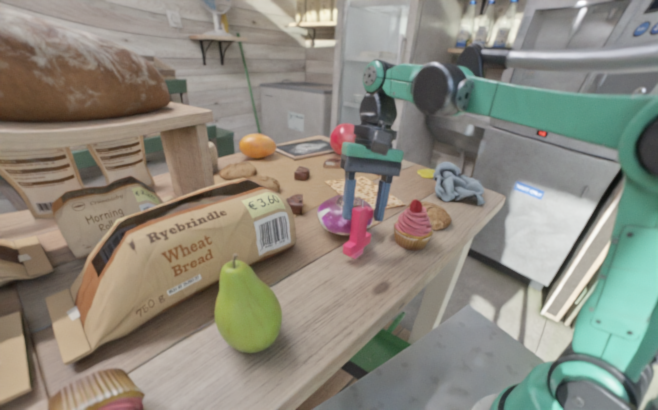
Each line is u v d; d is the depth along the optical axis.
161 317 0.332
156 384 0.265
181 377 0.274
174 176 0.553
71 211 0.365
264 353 0.308
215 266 0.352
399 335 1.147
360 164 0.368
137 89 0.349
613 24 1.180
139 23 1.652
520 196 1.504
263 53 2.343
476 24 1.702
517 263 1.691
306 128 2.346
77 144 0.301
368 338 0.365
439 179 0.653
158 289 0.303
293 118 2.382
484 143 1.497
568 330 1.487
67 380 0.256
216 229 0.336
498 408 0.317
